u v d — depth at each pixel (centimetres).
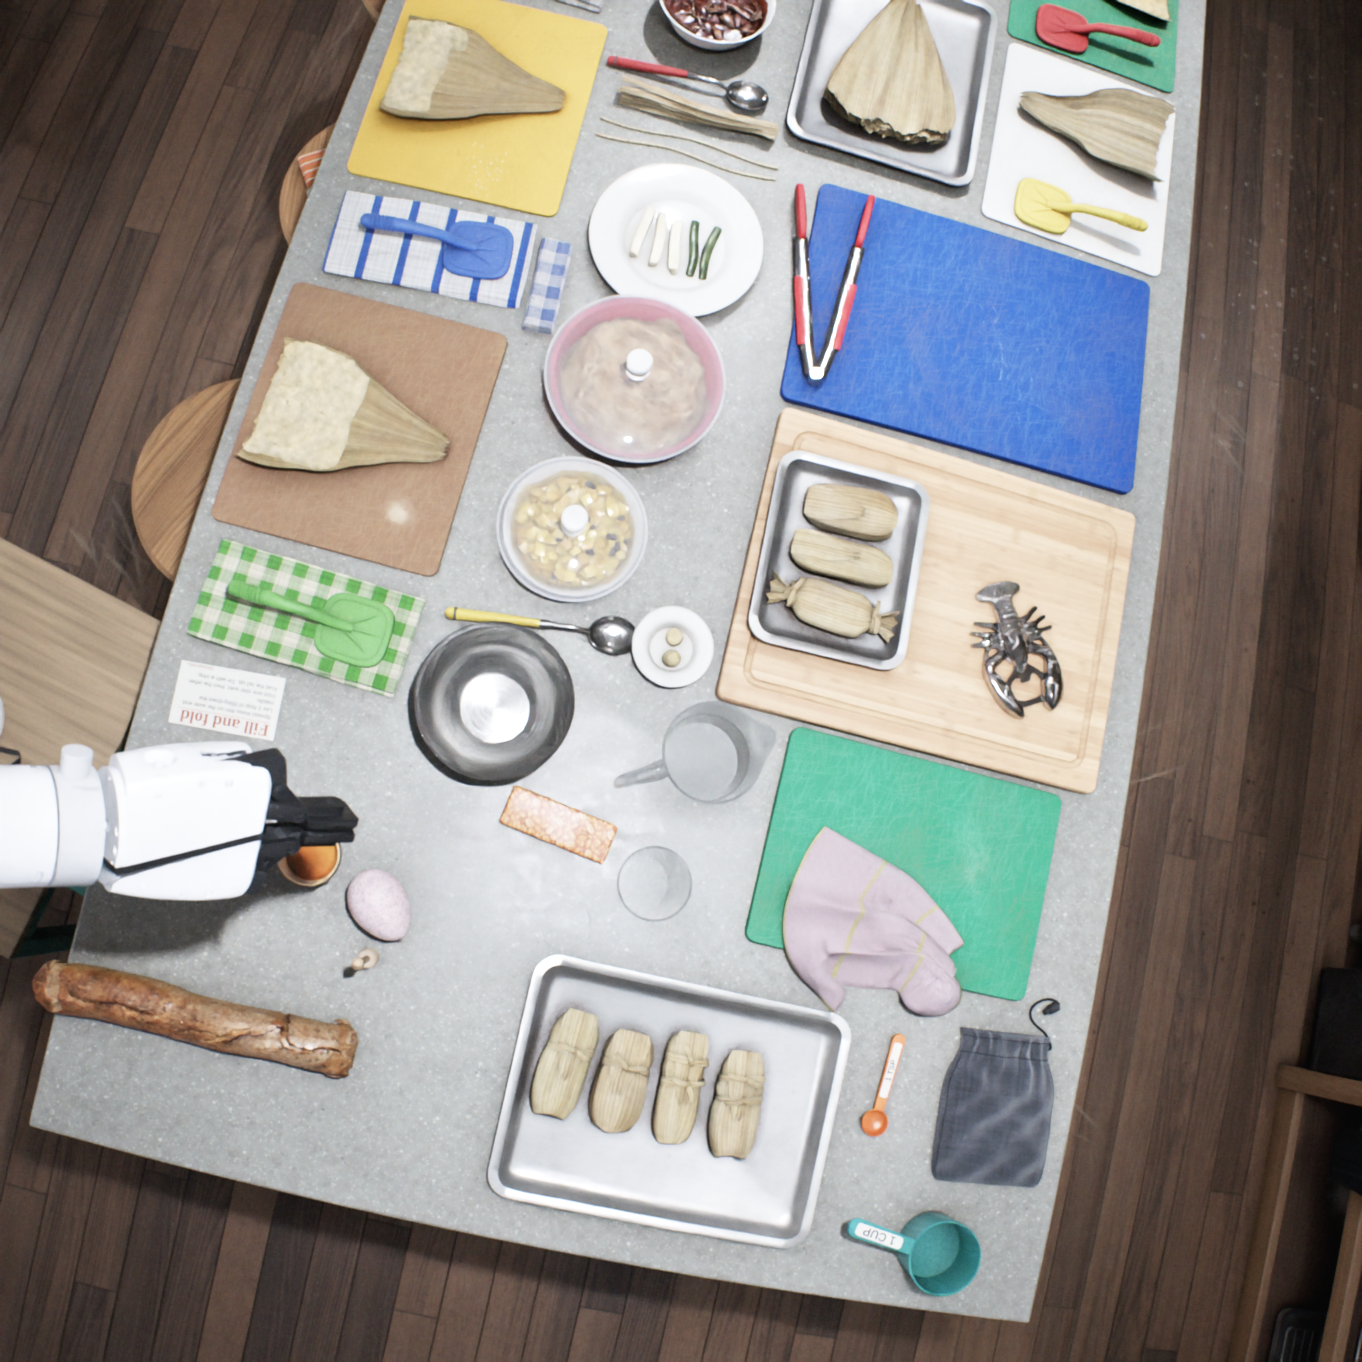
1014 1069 123.3
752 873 125.4
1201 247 260.2
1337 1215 216.3
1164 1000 228.6
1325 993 221.7
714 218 136.6
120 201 222.3
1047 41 148.9
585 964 119.0
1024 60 148.4
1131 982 228.1
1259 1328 214.2
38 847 63.8
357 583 122.8
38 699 133.6
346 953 117.6
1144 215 147.1
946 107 142.3
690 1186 118.8
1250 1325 214.9
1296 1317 214.7
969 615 131.9
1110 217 141.6
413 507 125.8
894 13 142.4
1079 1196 219.5
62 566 209.4
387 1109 115.7
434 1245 200.3
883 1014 125.0
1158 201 147.9
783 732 128.4
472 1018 118.5
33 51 224.7
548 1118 117.8
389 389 127.5
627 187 134.4
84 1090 111.2
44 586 135.8
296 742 120.3
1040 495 135.8
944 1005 122.3
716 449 132.6
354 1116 115.1
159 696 118.8
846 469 130.3
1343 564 252.1
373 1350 195.5
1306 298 262.9
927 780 128.7
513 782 123.1
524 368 130.7
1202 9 156.1
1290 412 256.4
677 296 133.1
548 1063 115.9
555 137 135.7
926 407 136.1
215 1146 112.4
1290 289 262.6
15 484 210.3
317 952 117.2
